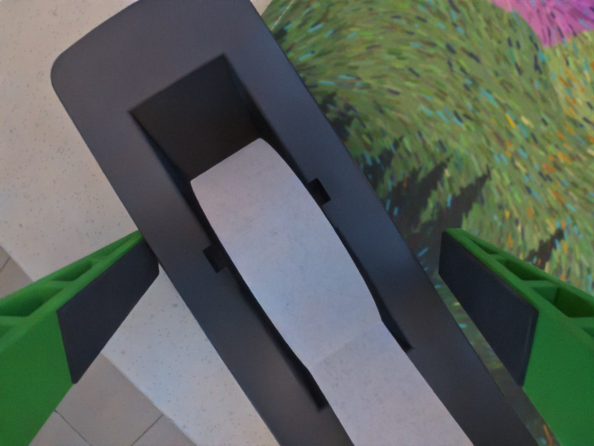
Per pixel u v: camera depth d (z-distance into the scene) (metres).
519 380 0.064
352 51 0.179
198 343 0.207
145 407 1.204
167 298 0.207
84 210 0.208
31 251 0.215
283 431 0.097
